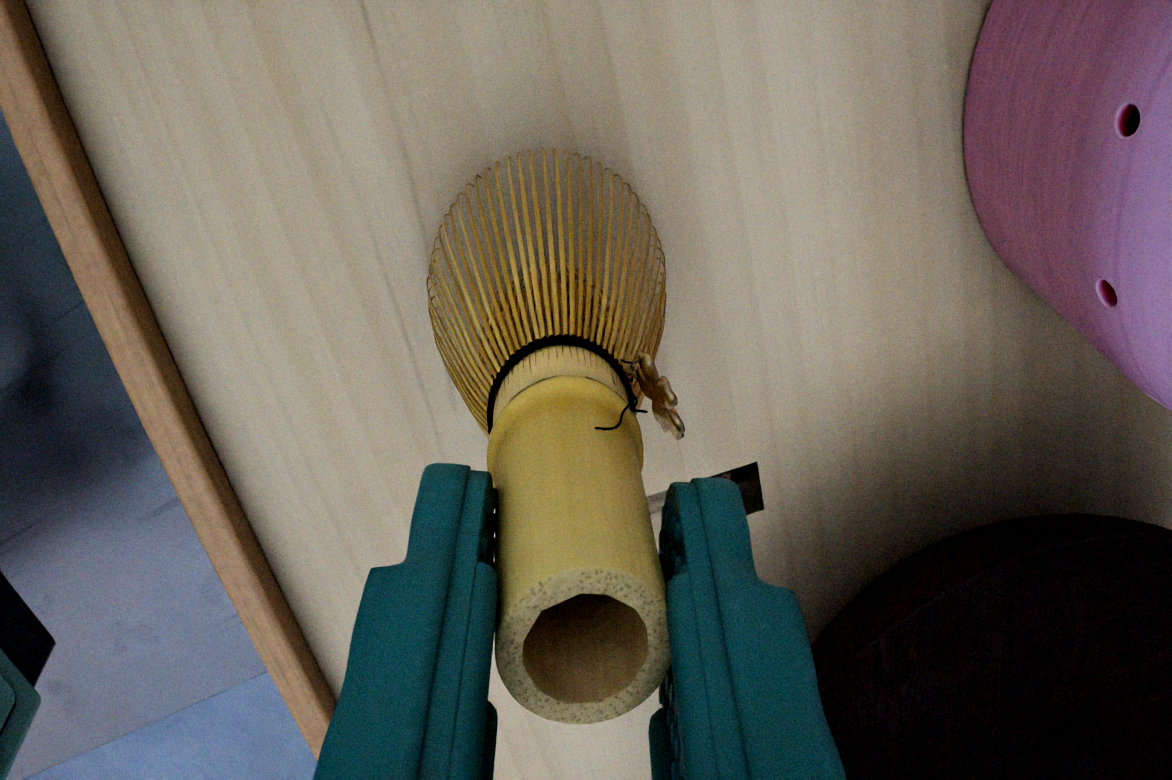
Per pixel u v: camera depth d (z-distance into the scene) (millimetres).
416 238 210
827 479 248
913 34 197
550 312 161
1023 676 288
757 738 91
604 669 124
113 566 385
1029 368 238
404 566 111
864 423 241
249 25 186
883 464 247
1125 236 150
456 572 111
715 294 221
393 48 191
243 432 228
